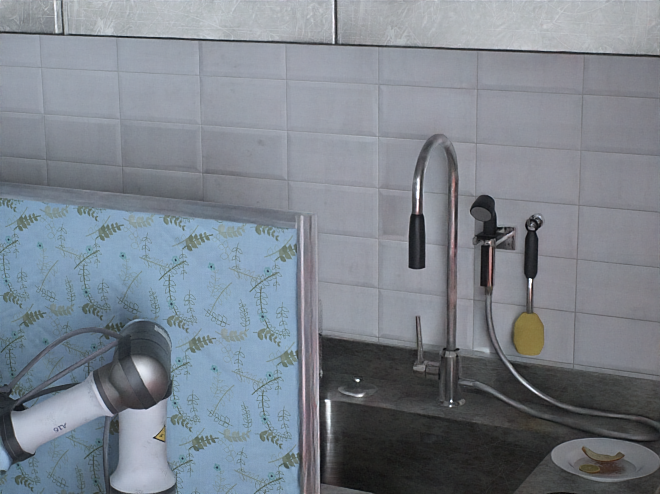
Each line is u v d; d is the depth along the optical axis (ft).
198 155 9.423
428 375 8.576
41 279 7.193
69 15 8.332
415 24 7.351
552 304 8.503
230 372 6.770
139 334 5.905
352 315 9.148
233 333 6.713
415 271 8.873
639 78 7.969
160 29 8.067
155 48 9.392
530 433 8.137
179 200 6.686
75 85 9.753
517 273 8.562
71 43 9.693
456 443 8.362
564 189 8.311
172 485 6.137
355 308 9.127
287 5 7.666
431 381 8.892
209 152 9.377
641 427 8.174
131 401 5.664
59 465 7.409
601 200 8.223
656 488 7.305
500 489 8.280
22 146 10.080
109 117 9.690
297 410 6.638
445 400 8.539
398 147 8.742
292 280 6.496
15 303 7.309
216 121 9.299
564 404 8.428
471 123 8.490
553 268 8.450
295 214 6.350
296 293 6.502
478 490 8.346
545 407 8.519
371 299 9.058
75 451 7.337
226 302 6.694
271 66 9.023
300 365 6.500
